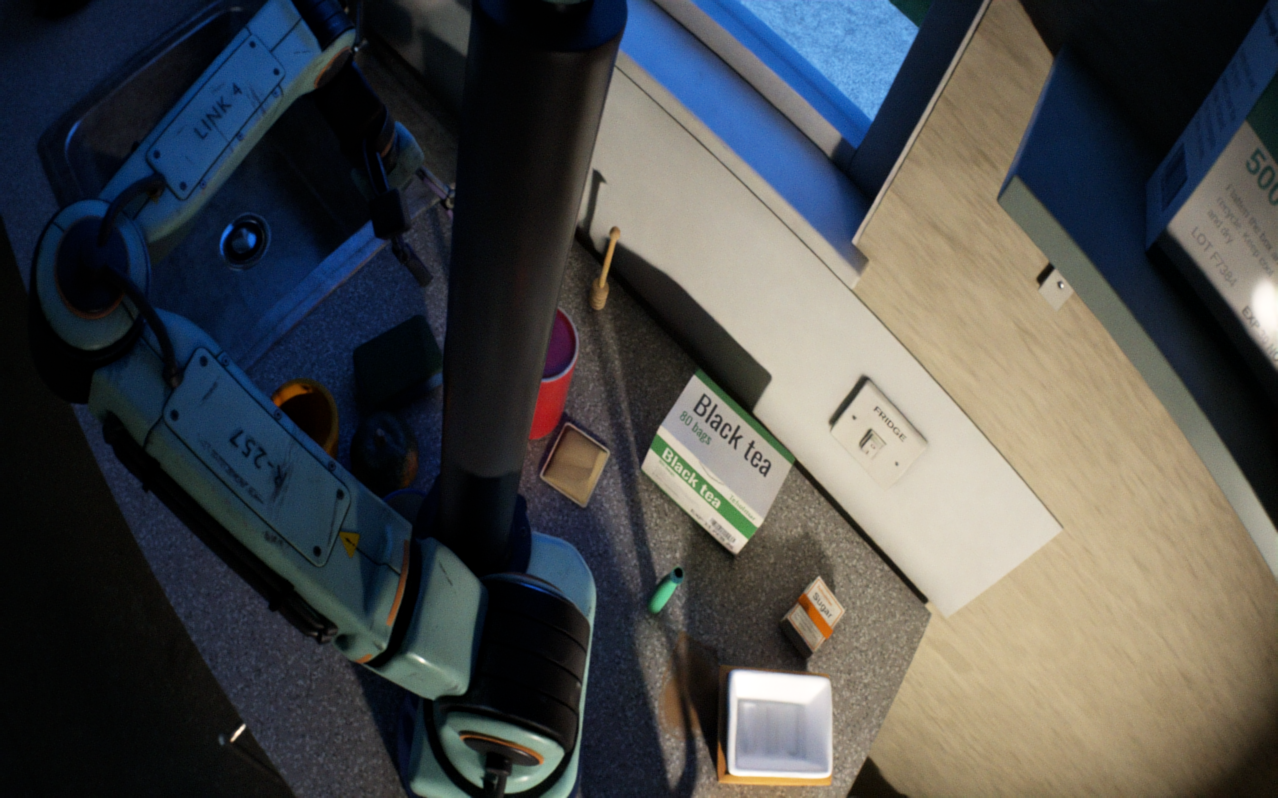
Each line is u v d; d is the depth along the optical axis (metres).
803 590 0.815
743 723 0.709
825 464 0.860
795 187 0.699
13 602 1.237
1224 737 0.606
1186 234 0.336
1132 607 0.642
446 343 0.359
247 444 0.314
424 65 0.981
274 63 0.380
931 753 1.012
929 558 0.817
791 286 0.762
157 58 0.895
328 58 0.418
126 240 0.279
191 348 0.304
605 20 0.231
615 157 0.835
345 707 0.636
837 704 0.765
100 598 1.338
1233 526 0.514
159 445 0.283
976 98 0.533
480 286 0.303
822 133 0.726
